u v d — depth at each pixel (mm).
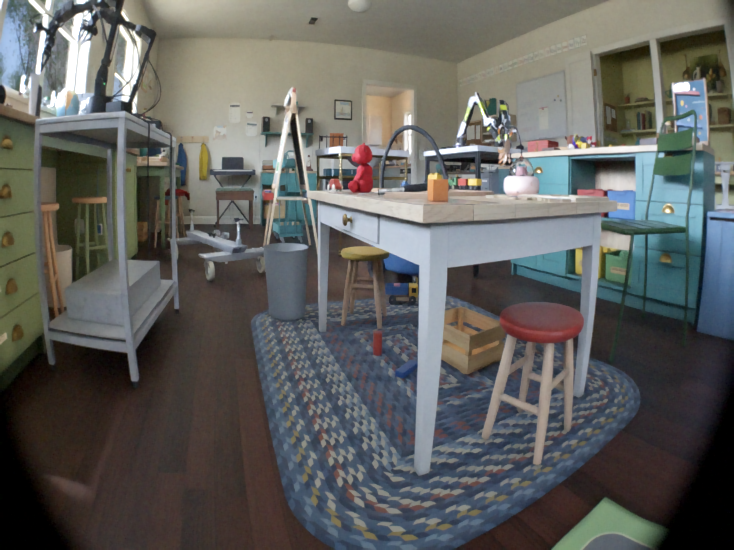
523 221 941
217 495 731
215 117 6356
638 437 762
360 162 1541
